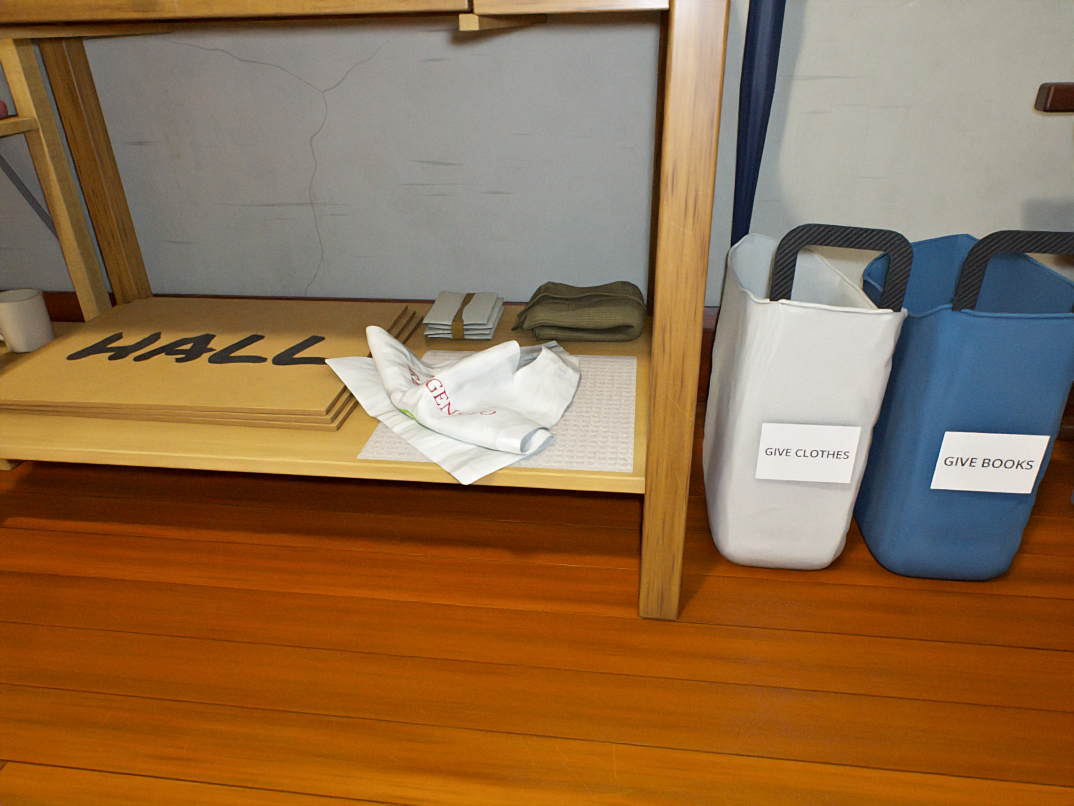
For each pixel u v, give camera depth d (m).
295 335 1.076
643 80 1.095
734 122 1.106
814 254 0.994
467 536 0.983
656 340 0.684
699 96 0.584
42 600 0.891
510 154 1.169
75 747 0.708
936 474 0.795
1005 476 0.786
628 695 0.748
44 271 1.375
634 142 1.137
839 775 0.665
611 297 1.108
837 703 0.733
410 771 0.678
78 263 1.285
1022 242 0.684
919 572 0.874
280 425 0.878
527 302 1.277
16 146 1.269
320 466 0.815
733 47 1.060
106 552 0.970
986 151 1.080
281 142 1.207
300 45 1.135
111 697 0.760
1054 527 0.971
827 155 1.110
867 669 0.770
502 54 1.104
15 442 0.865
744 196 1.089
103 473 1.141
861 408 0.783
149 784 0.672
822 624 0.828
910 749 0.686
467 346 1.087
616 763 0.680
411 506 1.046
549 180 1.180
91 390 0.929
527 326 1.082
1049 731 0.700
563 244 1.225
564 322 1.070
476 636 0.823
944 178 1.104
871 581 0.888
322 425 0.869
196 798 0.659
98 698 0.760
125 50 1.172
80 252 1.278
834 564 0.917
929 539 0.844
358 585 0.902
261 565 0.940
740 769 0.672
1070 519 0.985
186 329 1.107
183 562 0.948
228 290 1.344
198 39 1.150
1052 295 0.805
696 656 0.791
